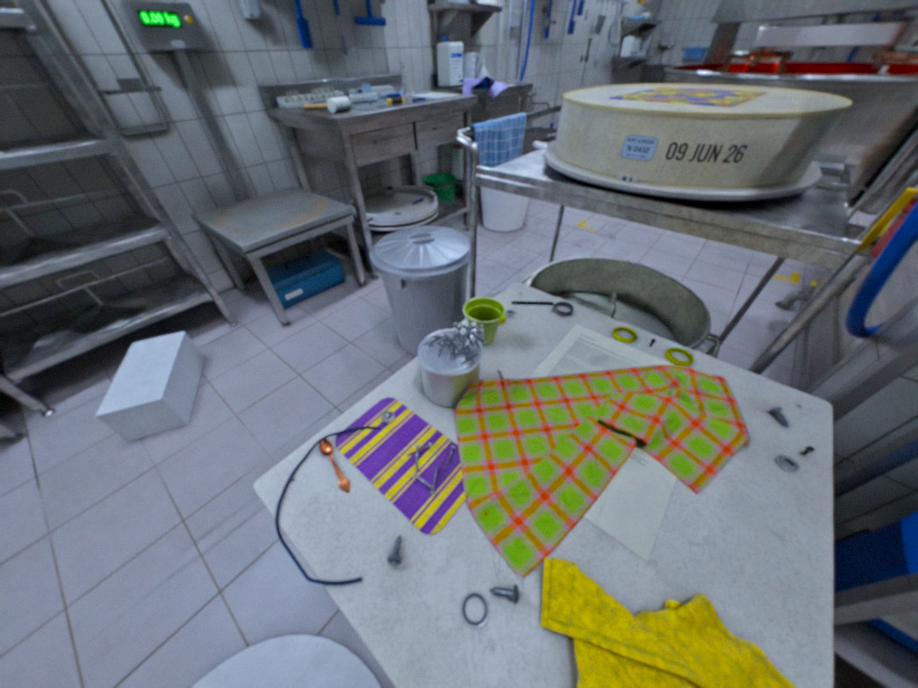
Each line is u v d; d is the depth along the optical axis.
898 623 0.628
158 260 1.601
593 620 0.368
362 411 0.622
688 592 0.408
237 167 1.865
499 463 0.537
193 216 1.717
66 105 1.337
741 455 0.541
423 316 1.403
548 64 3.623
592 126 0.728
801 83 2.549
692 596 0.405
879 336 0.707
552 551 0.444
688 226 0.653
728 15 3.780
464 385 0.584
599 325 0.798
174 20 1.403
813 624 0.384
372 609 0.402
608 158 0.726
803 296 1.767
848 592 0.577
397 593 0.413
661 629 0.364
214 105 1.678
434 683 0.354
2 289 1.415
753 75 2.698
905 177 2.612
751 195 0.648
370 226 2.225
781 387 0.645
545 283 1.453
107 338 1.454
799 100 0.702
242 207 1.801
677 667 0.330
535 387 0.654
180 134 1.629
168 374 1.318
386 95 2.218
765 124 0.590
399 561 0.426
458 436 0.576
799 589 0.408
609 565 0.431
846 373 0.749
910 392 0.638
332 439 0.579
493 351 0.737
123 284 1.708
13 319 1.475
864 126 2.540
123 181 1.524
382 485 0.514
